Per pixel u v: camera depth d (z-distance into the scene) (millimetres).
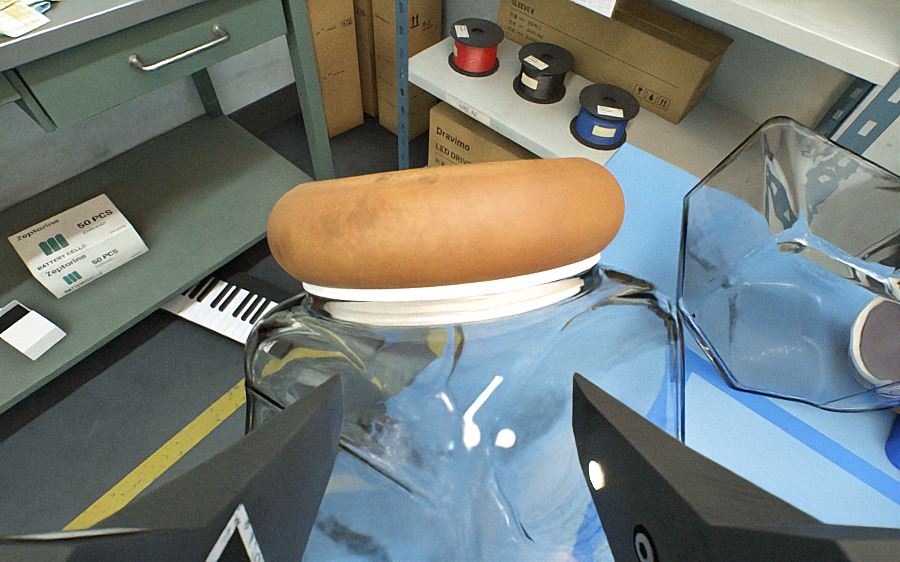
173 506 71
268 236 139
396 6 1010
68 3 639
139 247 1115
